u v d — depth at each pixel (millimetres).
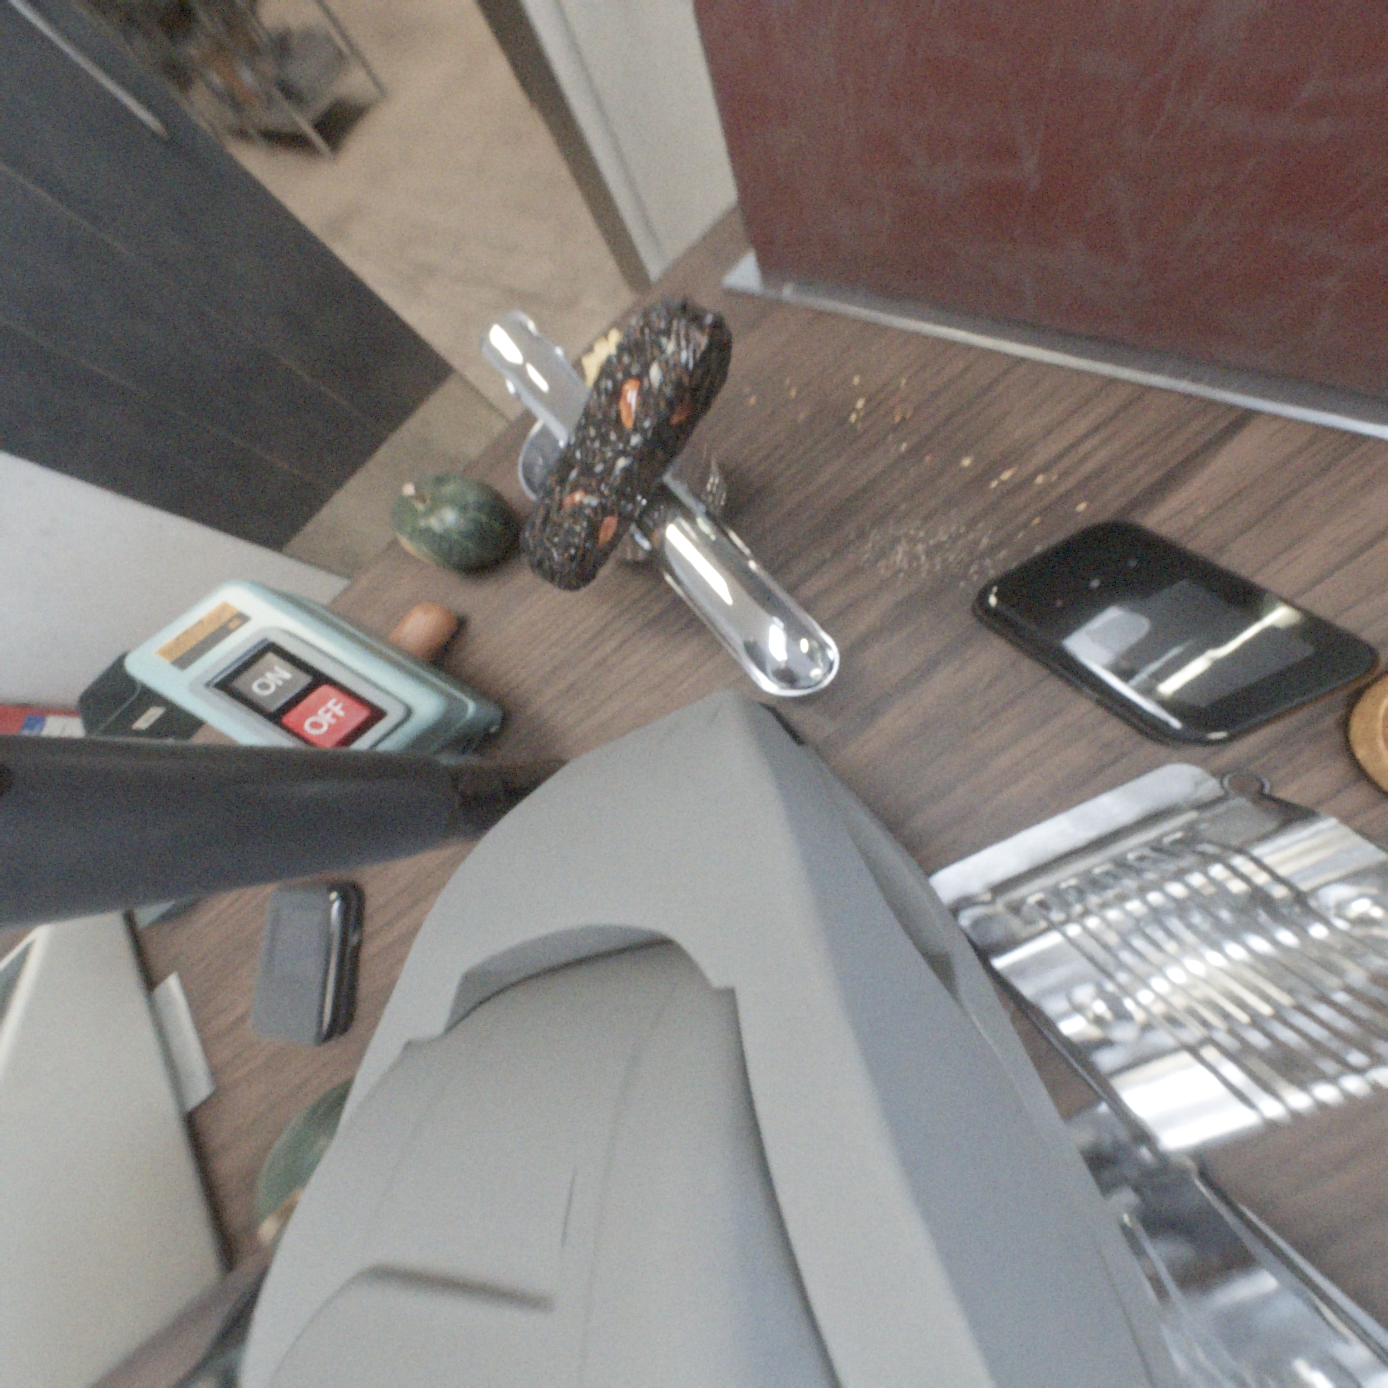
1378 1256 122
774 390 255
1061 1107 149
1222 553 169
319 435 1353
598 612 261
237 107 3455
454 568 286
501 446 325
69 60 775
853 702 201
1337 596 155
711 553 175
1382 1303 120
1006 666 184
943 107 163
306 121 2847
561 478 173
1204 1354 116
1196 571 157
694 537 178
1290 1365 104
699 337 142
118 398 1083
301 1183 185
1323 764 147
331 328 1197
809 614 218
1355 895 124
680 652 237
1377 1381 104
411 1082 58
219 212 970
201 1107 276
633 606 254
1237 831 135
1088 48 133
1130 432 189
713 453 260
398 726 197
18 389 994
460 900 86
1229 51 120
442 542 260
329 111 3266
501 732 265
